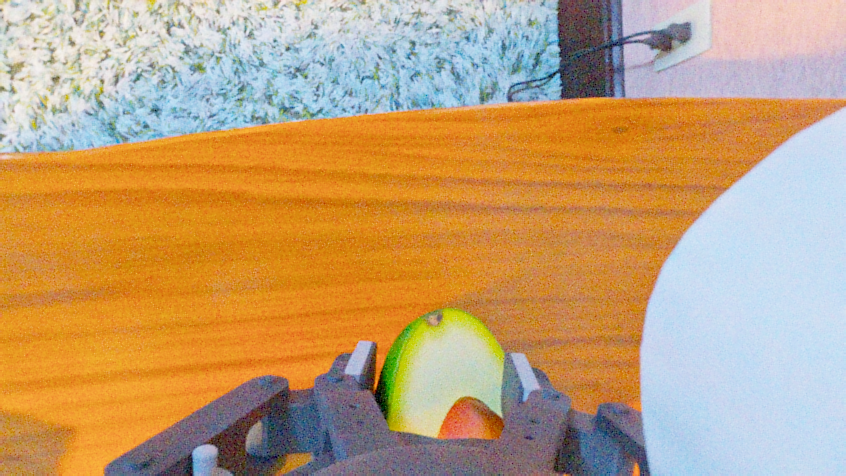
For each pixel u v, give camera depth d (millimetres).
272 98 1005
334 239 222
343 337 224
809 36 621
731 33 718
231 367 215
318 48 1015
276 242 217
